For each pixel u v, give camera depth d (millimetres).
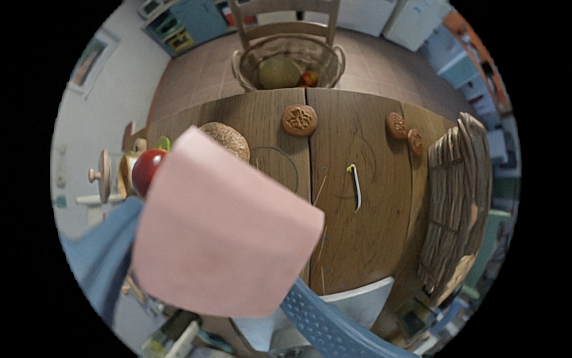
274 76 341
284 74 338
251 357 129
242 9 205
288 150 144
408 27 427
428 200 128
